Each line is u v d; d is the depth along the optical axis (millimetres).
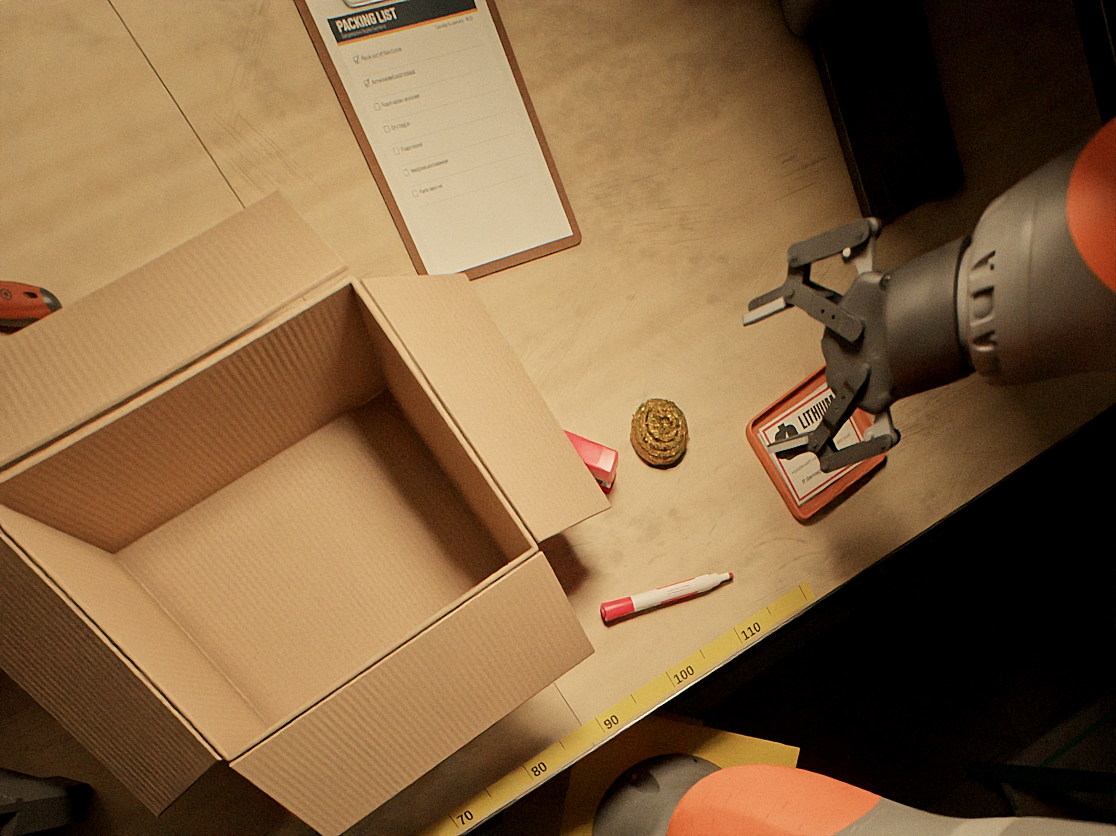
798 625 1710
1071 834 375
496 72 622
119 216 573
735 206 696
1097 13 772
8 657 513
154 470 536
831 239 453
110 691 506
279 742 523
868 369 481
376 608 664
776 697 1726
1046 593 1892
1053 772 1629
